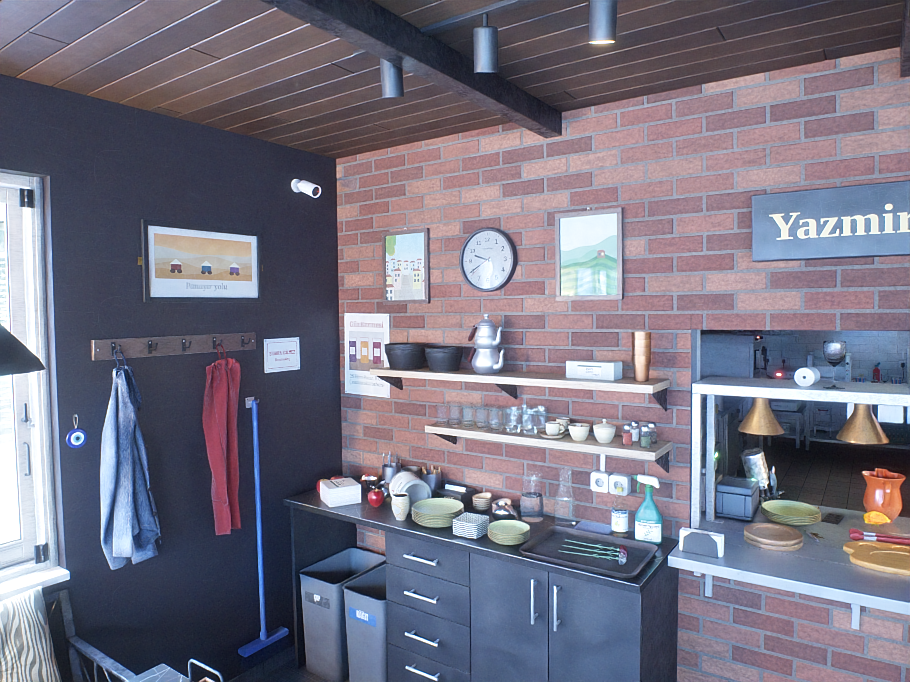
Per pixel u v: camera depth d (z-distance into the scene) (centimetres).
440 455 314.6
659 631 228.1
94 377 241.4
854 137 208.4
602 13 152.8
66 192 231.7
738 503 263.1
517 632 237.8
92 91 233.6
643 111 249.4
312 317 335.3
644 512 244.8
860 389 215.2
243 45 196.1
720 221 234.4
